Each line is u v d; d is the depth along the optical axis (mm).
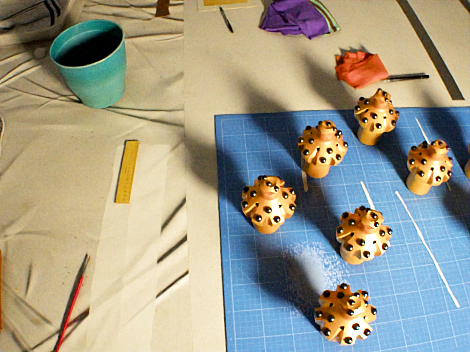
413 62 1105
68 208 832
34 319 688
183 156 909
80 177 877
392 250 772
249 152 912
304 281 739
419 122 967
